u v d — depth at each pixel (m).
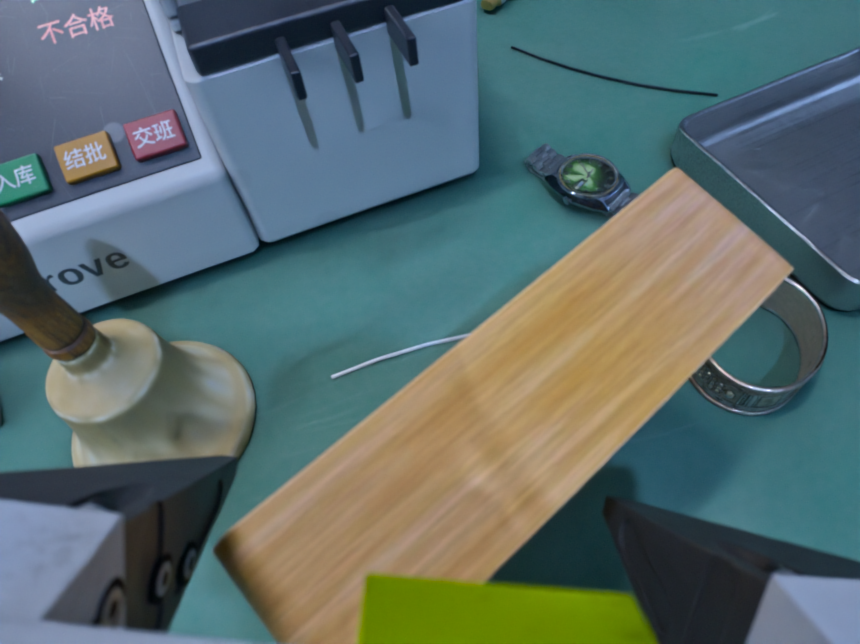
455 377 0.127
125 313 0.295
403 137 0.282
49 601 0.062
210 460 0.133
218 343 0.281
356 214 0.322
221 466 0.128
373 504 0.116
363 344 0.275
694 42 0.390
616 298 0.138
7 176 0.239
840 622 0.078
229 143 0.248
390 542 0.113
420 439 0.122
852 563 0.105
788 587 0.084
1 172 0.239
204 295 0.298
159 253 0.278
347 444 0.120
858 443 0.233
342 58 0.227
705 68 0.373
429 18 0.239
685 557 0.111
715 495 0.226
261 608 0.110
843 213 0.294
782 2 0.411
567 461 0.122
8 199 0.239
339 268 0.301
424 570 0.112
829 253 0.281
